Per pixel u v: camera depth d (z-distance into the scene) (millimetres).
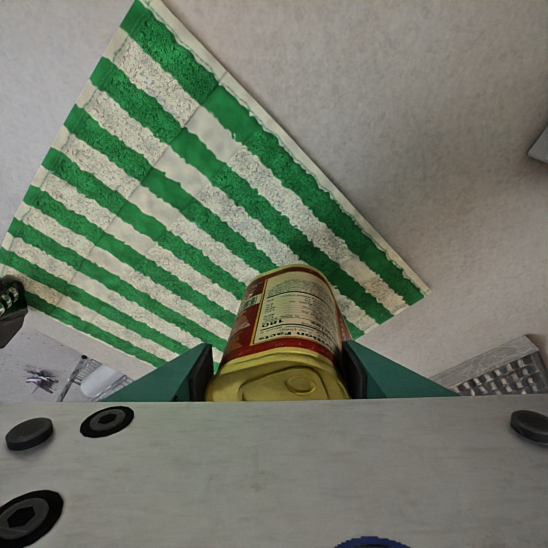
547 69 162
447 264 239
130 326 259
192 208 197
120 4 140
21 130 169
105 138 170
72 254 214
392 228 217
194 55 149
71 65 153
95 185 185
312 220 206
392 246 226
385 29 149
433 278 247
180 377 102
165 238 209
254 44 151
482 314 275
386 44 153
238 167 183
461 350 305
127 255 216
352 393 117
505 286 255
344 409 52
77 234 205
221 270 227
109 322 255
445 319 276
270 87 162
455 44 154
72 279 227
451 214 212
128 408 54
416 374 99
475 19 148
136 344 273
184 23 145
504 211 213
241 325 139
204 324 260
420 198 204
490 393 354
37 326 261
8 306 213
